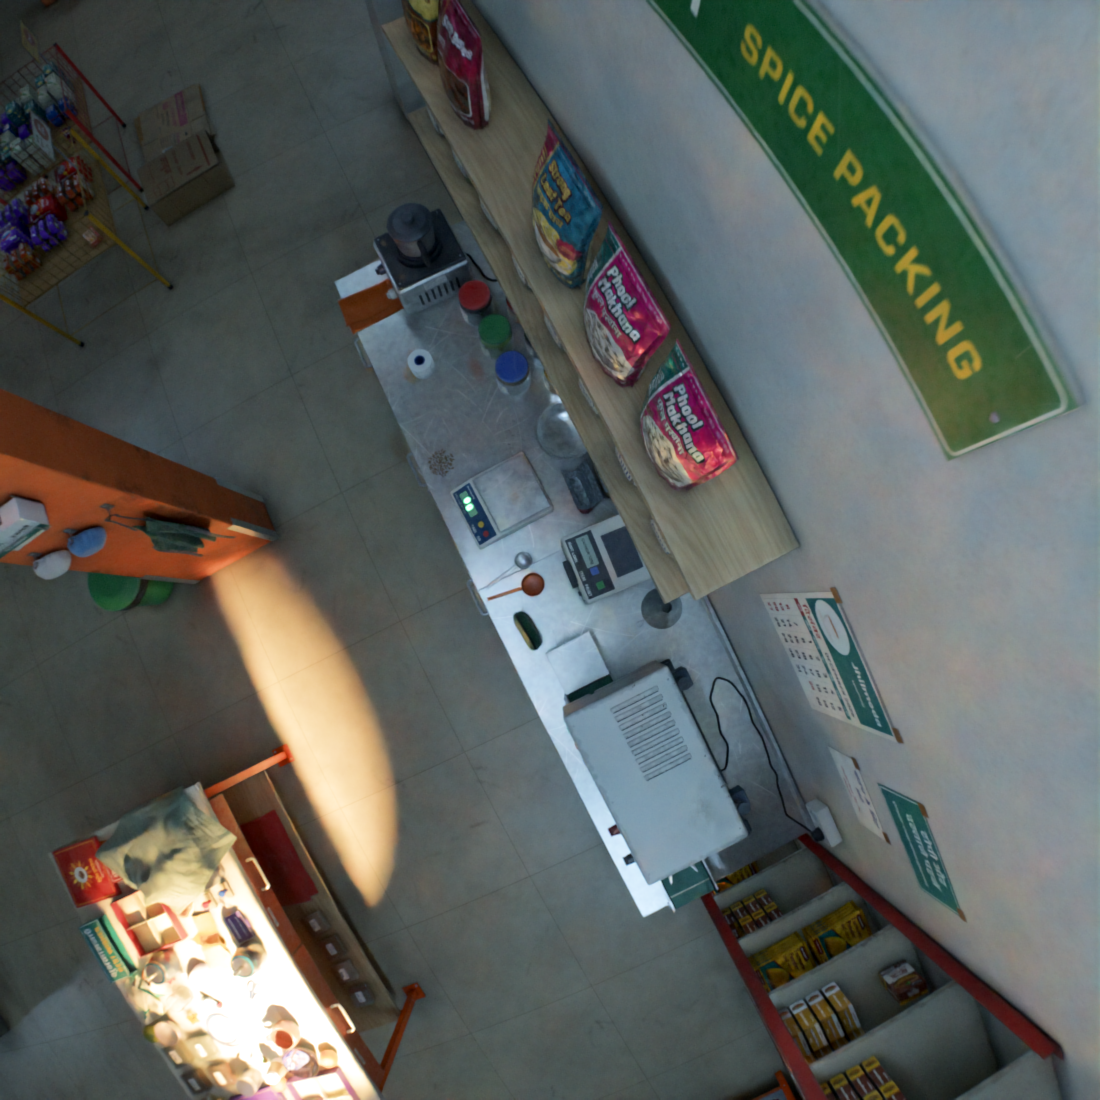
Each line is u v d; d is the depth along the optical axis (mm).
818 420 866
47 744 2859
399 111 3069
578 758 2014
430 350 2097
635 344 967
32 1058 2730
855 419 773
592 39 855
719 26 566
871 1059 1076
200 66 3109
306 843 2835
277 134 3065
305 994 1979
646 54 750
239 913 1983
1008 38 311
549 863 2830
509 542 2057
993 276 438
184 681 2882
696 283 1016
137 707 2873
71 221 2521
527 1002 2784
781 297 795
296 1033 1922
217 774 2854
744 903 1970
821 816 1703
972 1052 1081
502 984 2791
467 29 947
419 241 1780
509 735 2867
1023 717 672
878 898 1528
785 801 2003
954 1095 1074
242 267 3012
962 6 325
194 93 3062
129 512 1871
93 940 1929
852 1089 1025
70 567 1980
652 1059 2761
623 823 1576
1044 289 408
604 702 1595
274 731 2868
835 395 792
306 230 3023
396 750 2863
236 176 3049
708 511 1135
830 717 1381
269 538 2850
